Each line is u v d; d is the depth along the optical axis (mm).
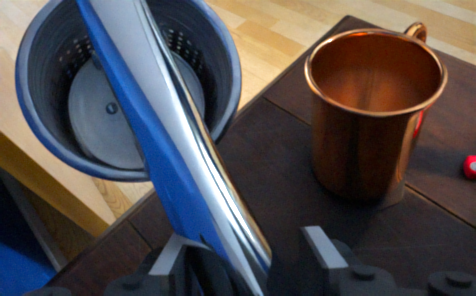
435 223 257
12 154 495
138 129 109
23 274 591
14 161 503
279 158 313
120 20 116
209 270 97
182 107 110
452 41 1058
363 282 73
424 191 273
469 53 1018
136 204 316
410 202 270
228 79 150
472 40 1047
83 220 670
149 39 117
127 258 279
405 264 244
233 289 93
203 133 111
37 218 891
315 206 281
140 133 109
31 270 634
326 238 104
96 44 116
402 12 1174
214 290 96
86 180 849
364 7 1220
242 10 1321
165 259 93
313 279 95
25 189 981
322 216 275
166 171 104
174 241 107
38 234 806
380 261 248
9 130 504
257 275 94
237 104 145
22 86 124
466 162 270
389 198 272
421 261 243
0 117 506
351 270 79
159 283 76
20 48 127
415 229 257
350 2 1249
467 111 310
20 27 1531
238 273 94
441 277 73
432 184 275
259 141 327
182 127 107
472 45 1035
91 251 289
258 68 1118
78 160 125
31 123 123
